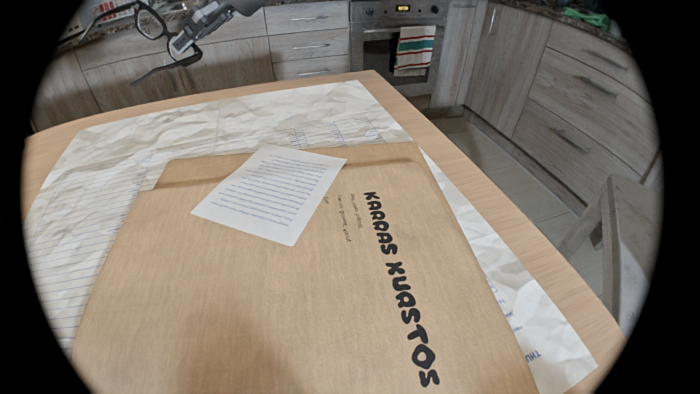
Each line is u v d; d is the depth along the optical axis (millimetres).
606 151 1120
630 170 1019
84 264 202
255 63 1495
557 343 154
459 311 167
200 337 157
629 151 1009
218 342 156
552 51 1271
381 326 162
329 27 1476
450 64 1817
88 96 1324
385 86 445
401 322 164
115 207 251
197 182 270
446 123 2150
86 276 194
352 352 152
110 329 158
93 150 331
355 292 179
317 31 1474
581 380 135
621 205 324
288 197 246
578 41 1119
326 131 344
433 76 1798
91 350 146
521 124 1586
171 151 320
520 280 189
